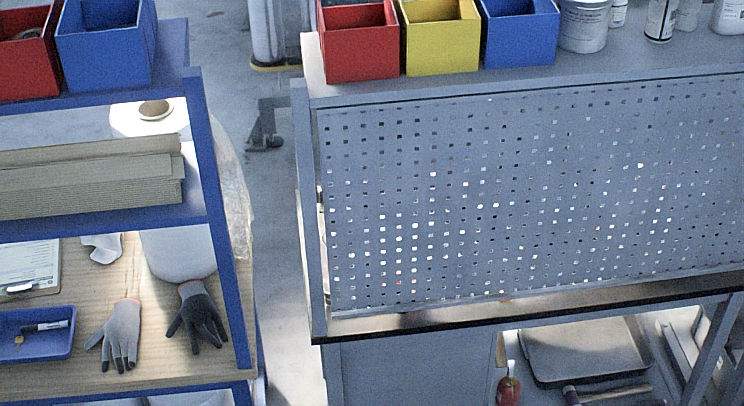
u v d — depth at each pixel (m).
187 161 1.912
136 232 2.493
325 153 1.852
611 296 2.301
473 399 2.590
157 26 1.732
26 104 1.546
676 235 2.173
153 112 2.135
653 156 1.982
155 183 1.766
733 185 2.082
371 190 1.937
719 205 2.122
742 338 3.208
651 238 2.168
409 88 1.756
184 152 1.936
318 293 2.114
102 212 1.791
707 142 1.976
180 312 2.221
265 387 3.150
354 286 2.350
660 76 1.813
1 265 2.394
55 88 1.547
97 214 1.787
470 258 2.125
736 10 1.852
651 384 2.866
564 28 1.829
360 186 1.926
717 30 1.893
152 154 1.757
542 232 2.099
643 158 1.982
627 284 2.331
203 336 2.176
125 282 2.346
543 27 1.748
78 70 1.529
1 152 1.830
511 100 1.823
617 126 1.908
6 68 1.504
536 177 1.977
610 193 2.042
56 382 2.092
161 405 2.320
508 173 1.958
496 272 2.172
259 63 3.983
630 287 2.323
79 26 1.667
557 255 2.161
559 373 2.935
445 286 2.181
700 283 2.326
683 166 2.016
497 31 1.741
